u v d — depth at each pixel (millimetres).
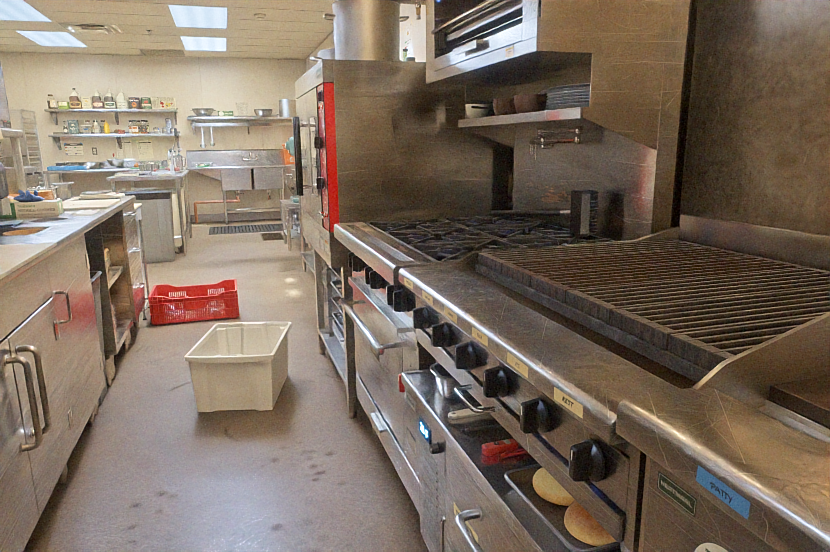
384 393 2096
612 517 771
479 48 1903
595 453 793
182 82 9407
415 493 1805
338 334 3231
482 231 2252
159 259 6550
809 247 1351
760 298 1084
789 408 707
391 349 1949
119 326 3618
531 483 1082
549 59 1738
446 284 1350
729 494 529
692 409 647
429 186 2641
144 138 9420
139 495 2193
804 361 739
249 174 9432
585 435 830
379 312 1922
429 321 1465
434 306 1276
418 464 1747
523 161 2523
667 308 1028
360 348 2449
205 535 1964
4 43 7957
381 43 2648
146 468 2376
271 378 2839
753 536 564
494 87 2504
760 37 1610
